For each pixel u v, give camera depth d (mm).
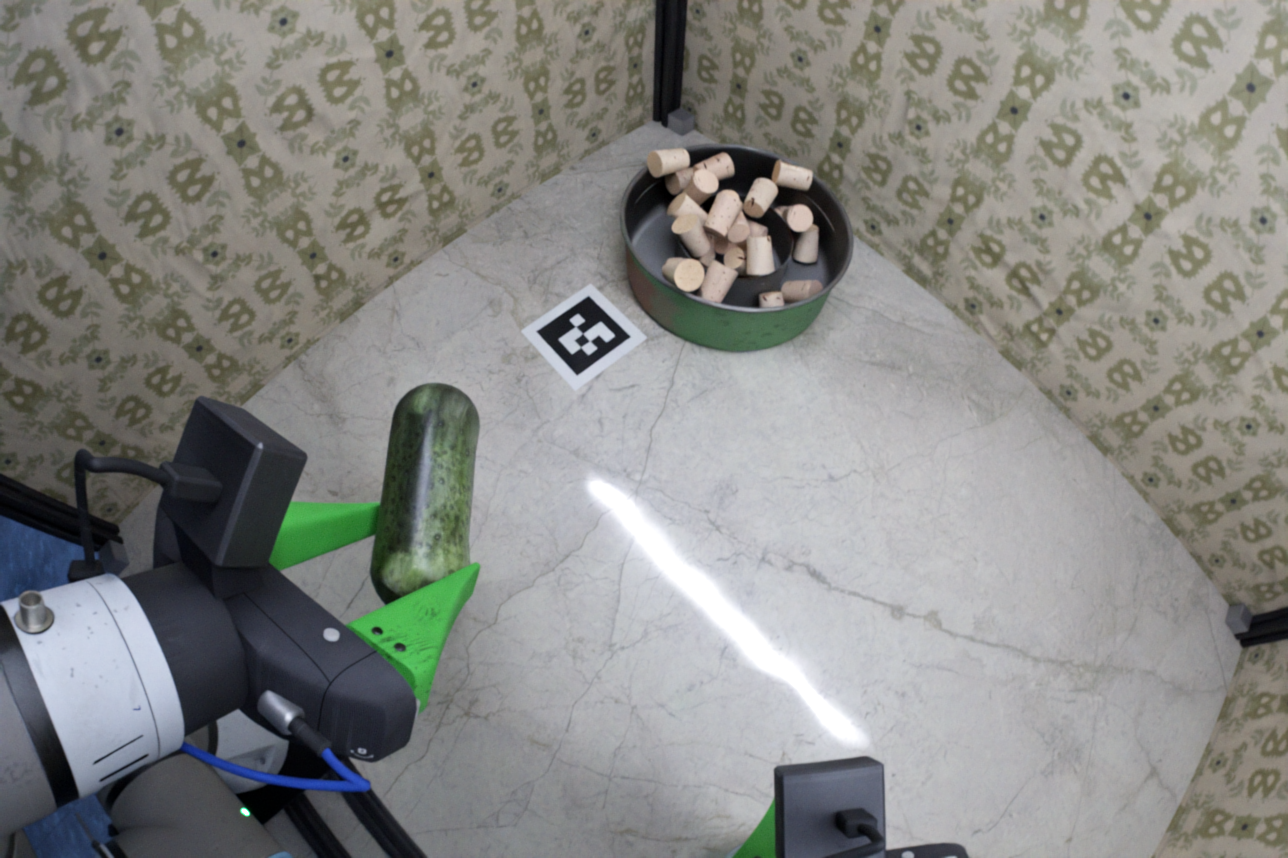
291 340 571
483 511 520
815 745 427
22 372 315
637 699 449
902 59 443
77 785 83
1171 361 396
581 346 594
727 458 540
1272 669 343
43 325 313
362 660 163
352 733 154
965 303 590
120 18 222
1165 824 344
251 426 152
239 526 140
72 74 220
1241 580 412
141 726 106
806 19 488
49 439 371
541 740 434
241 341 514
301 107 394
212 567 141
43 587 1162
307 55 362
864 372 580
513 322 608
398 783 413
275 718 141
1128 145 319
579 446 547
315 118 412
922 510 515
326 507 261
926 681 445
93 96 245
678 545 506
